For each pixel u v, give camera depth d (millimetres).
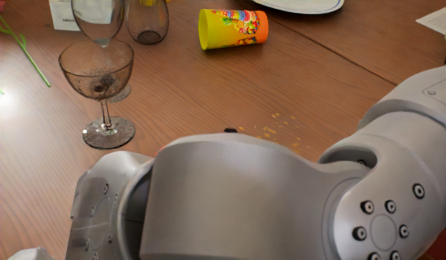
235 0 1163
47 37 997
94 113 802
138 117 797
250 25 943
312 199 162
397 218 170
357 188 171
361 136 202
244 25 939
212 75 901
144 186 198
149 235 152
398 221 170
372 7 1154
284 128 786
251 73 910
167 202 150
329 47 995
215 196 144
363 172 181
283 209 148
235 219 141
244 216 142
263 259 139
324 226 164
